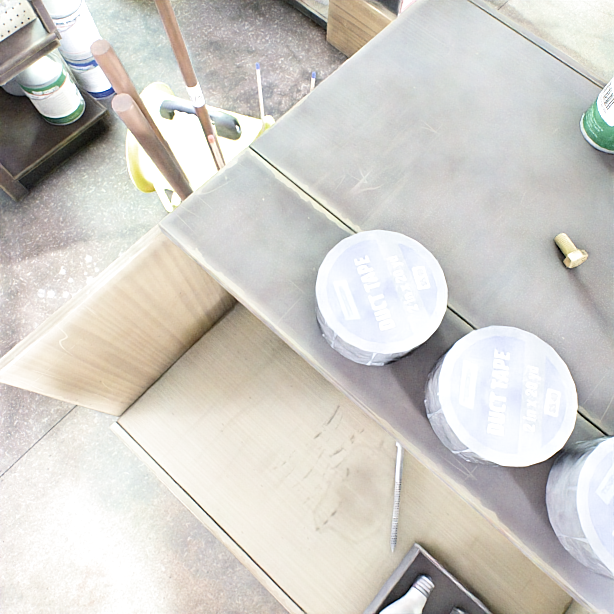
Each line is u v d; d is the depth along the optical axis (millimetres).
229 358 780
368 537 706
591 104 550
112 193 1876
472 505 412
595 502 365
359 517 714
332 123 523
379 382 435
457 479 412
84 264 1776
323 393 769
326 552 697
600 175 519
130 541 1493
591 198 509
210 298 714
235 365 777
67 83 1741
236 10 2207
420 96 541
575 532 370
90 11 2162
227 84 2071
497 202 502
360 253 422
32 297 1726
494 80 554
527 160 521
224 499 712
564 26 2277
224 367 775
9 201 1843
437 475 422
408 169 509
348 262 419
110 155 1930
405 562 677
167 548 1492
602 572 372
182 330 712
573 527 371
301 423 753
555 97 550
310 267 468
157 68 2079
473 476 413
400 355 413
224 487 718
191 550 1494
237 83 2075
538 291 472
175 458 727
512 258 482
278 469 730
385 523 713
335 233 481
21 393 1618
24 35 1509
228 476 723
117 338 572
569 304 469
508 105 543
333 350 443
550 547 399
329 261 418
